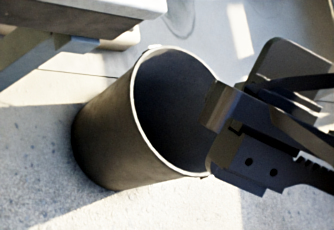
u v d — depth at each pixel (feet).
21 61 4.473
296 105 0.960
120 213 5.785
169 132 6.012
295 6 8.291
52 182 5.472
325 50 8.397
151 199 6.034
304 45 8.159
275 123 0.904
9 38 4.519
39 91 5.660
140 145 5.064
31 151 5.441
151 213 5.987
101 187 5.747
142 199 5.973
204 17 7.207
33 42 4.319
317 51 8.286
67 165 5.608
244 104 0.888
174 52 5.505
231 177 0.986
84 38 4.107
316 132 0.934
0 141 5.300
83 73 5.998
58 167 5.549
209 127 0.889
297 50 0.970
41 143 5.520
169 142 6.003
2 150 5.287
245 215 6.687
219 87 0.897
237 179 0.990
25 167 5.364
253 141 0.931
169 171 5.158
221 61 7.160
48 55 4.456
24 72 4.653
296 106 0.960
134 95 5.981
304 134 0.871
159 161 5.030
